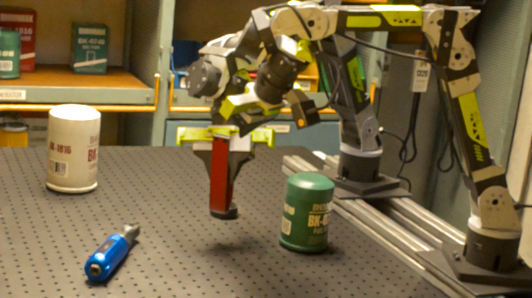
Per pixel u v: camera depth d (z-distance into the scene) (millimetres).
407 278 1542
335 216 1832
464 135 1407
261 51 1370
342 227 1770
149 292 1372
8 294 1309
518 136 3072
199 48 2727
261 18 1360
